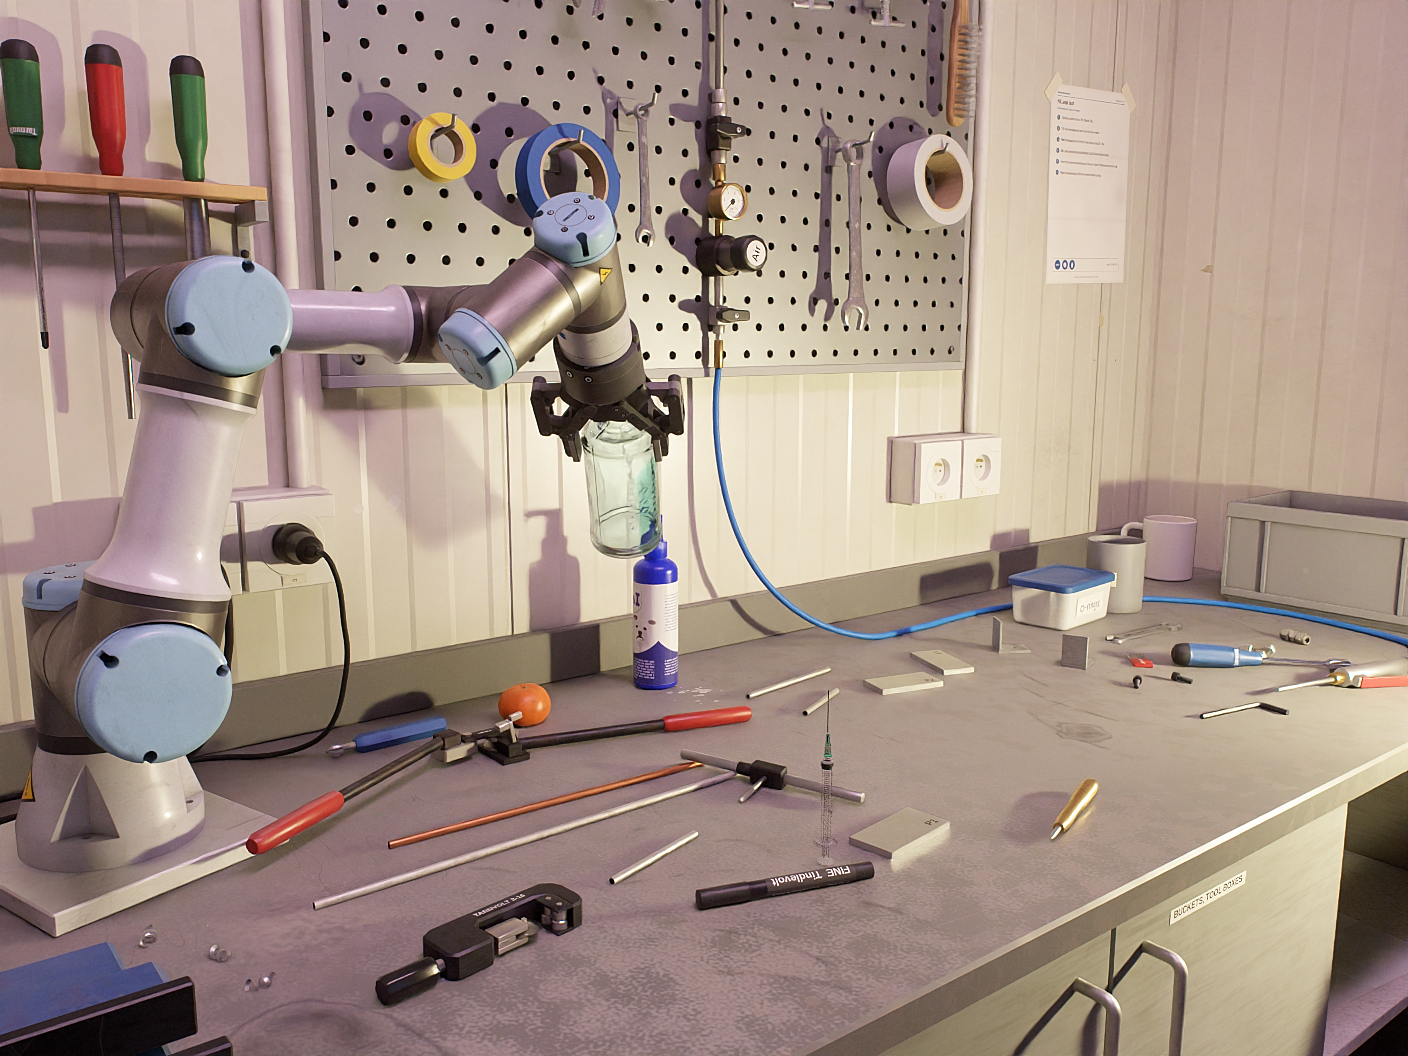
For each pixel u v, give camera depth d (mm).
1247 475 1889
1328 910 1132
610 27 1255
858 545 1627
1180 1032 900
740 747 1116
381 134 1118
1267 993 1072
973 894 824
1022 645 1468
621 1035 659
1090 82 1809
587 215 886
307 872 858
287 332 752
